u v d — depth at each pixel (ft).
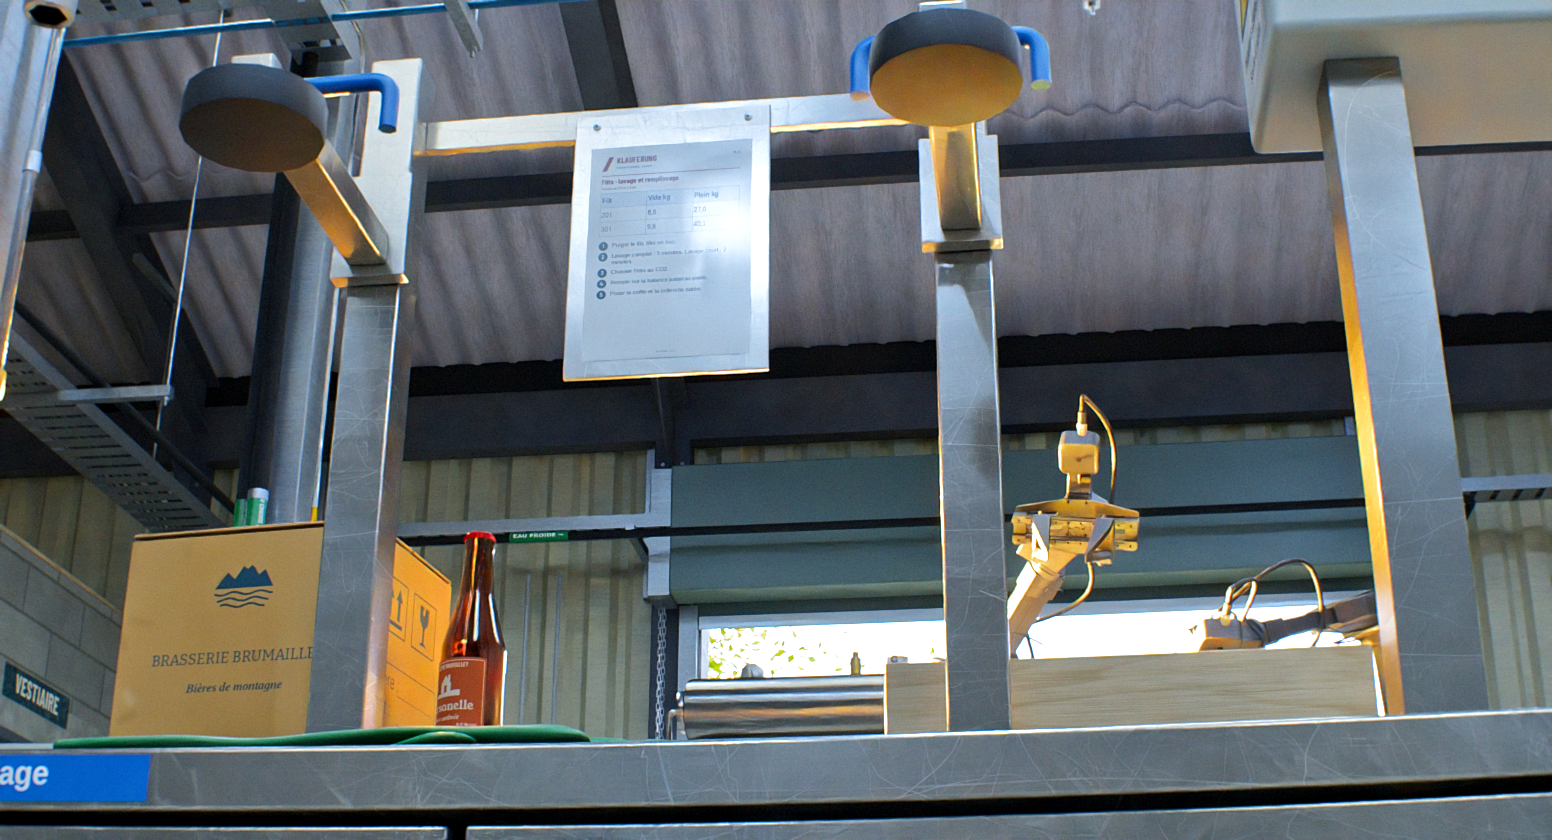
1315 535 26.689
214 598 6.083
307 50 16.327
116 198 28.165
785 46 25.965
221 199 28.092
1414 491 3.010
